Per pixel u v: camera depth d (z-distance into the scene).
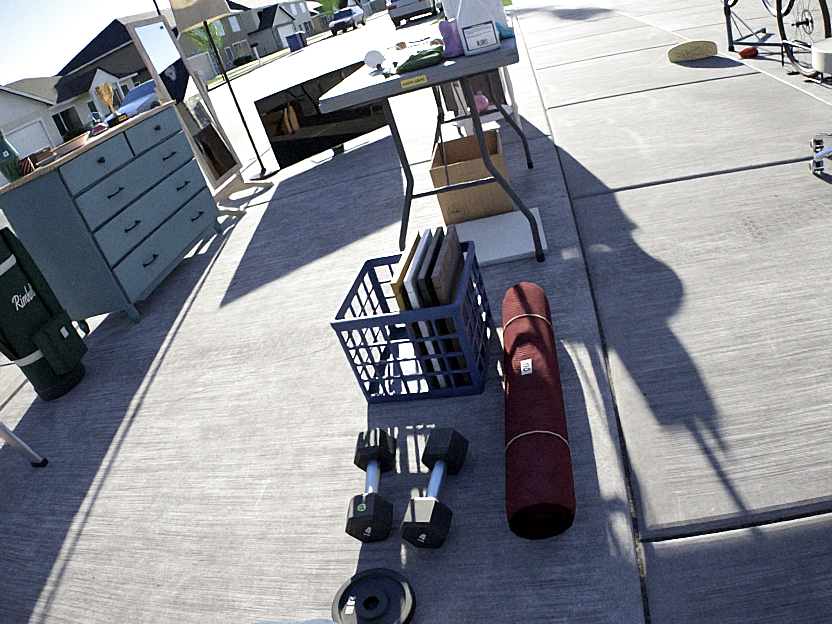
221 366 1.953
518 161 2.860
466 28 1.468
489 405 1.396
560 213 2.198
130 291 2.470
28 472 1.717
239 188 3.981
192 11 3.471
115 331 2.554
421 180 3.029
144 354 2.232
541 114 3.539
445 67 1.496
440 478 1.164
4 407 2.231
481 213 2.363
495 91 3.460
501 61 1.463
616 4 8.756
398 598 0.986
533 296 1.520
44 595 1.205
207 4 3.487
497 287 1.861
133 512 1.407
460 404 1.431
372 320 1.365
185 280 2.832
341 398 1.597
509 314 1.491
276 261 2.646
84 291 2.455
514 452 1.082
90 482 1.575
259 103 3.819
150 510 1.397
